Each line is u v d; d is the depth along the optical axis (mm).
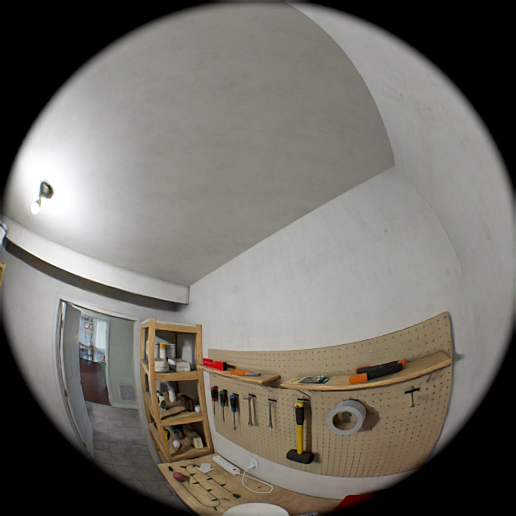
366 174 498
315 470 200
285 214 716
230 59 160
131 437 742
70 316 863
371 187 507
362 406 266
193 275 1257
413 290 328
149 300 1464
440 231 282
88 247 720
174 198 564
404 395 210
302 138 394
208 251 950
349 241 537
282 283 710
